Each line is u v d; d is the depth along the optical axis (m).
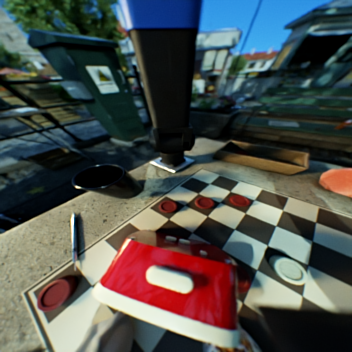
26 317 0.114
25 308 0.118
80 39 0.682
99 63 0.823
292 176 0.253
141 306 0.071
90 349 0.086
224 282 0.079
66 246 0.160
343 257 0.142
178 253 0.091
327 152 1.395
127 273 0.083
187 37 0.078
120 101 1.107
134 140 1.583
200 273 0.082
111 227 0.179
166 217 0.188
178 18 0.070
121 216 0.192
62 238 0.169
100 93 0.950
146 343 0.100
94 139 1.737
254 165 0.269
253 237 0.162
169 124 0.146
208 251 0.112
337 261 0.139
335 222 0.174
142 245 0.097
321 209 0.191
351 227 0.168
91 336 0.097
